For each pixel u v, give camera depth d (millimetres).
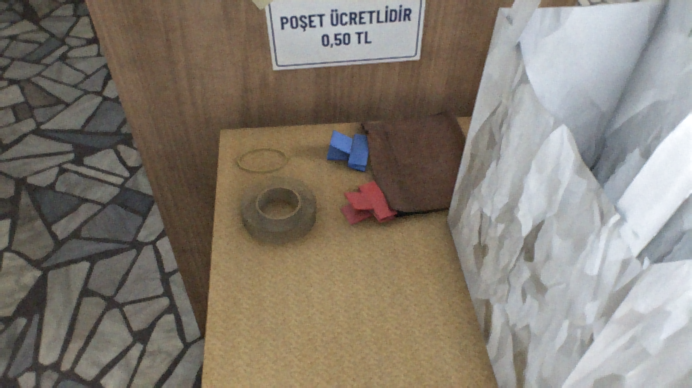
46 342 1235
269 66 746
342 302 600
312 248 649
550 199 415
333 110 812
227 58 730
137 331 1257
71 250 1405
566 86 546
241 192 707
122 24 681
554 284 416
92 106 1793
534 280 449
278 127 795
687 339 381
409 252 648
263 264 632
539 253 435
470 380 544
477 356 561
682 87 476
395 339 572
